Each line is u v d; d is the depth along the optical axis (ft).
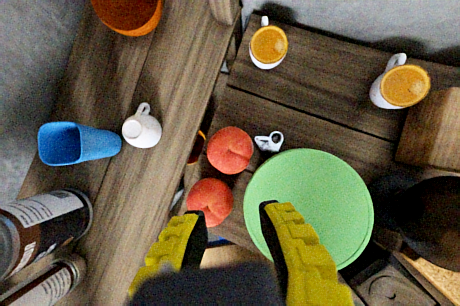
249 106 1.232
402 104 1.011
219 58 1.215
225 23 1.210
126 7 1.234
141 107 1.163
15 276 1.347
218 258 1.813
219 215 1.024
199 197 1.020
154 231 1.260
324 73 1.186
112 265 1.287
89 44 1.299
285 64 1.208
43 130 0.984
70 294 1.312
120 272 1.282
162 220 1.256
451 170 0.966
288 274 0.229
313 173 0.908
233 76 1.239
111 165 1.287
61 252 1.321
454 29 0.976
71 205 1.187
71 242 1.315
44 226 1.030
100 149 1.077
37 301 1.055
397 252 1.154
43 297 1.077
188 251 0.289
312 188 0.909
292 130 1.206
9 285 1.350
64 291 1.179
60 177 1.322
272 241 0.295
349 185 0.894
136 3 1.239
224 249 1.807
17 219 0.961
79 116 1.309
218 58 1.215
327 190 0.902
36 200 1.092
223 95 1.248
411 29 1.027
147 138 1.148
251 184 0.933
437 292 1.139
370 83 1.162
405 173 1.148
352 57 1.171
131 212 1.275
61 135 1.063
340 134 1.179
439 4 0.887
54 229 1.070
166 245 0.299
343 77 1.175
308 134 1.197
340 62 1.177
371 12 0.998
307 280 0.212
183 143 1.240
